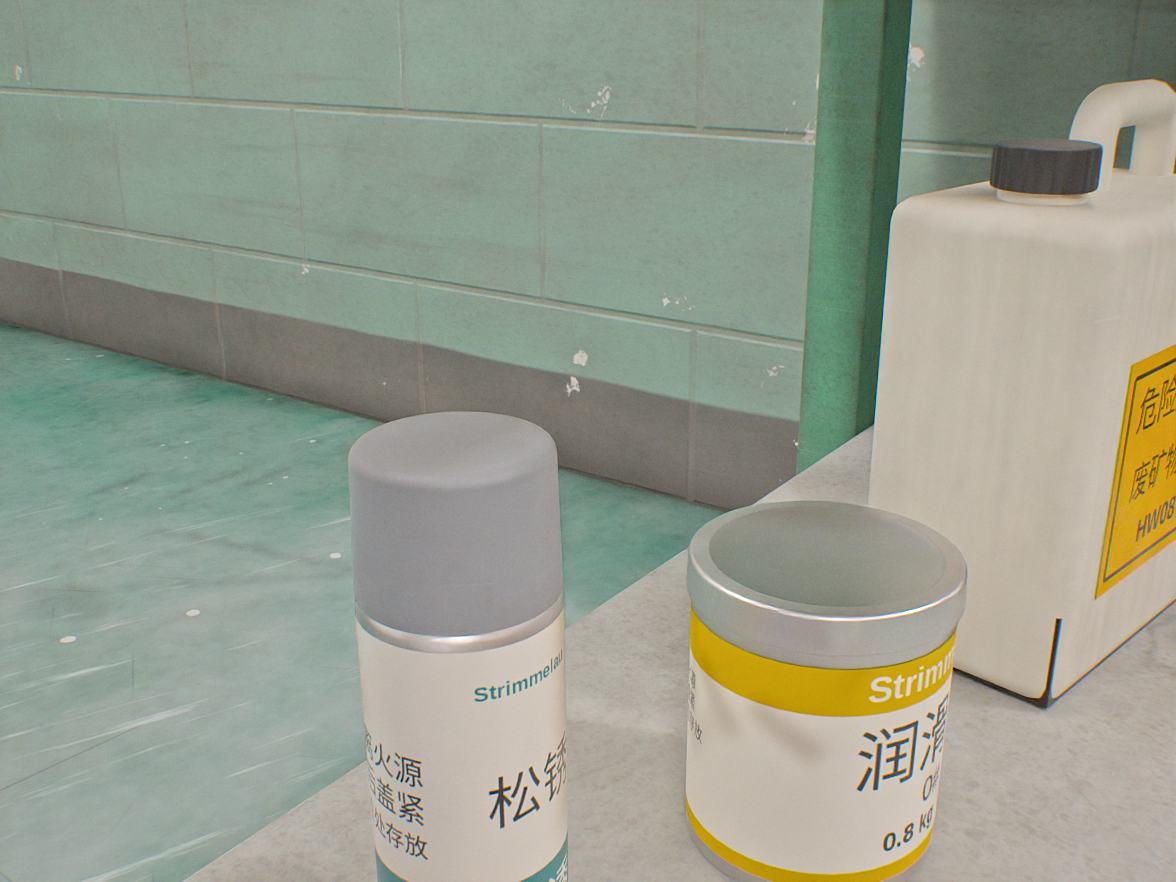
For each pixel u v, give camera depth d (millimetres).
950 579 437
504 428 371
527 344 1407
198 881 470
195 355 1801
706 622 449
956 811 508
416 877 381
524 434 366
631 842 491
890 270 577
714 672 449
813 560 455
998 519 566
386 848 387
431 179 1422
